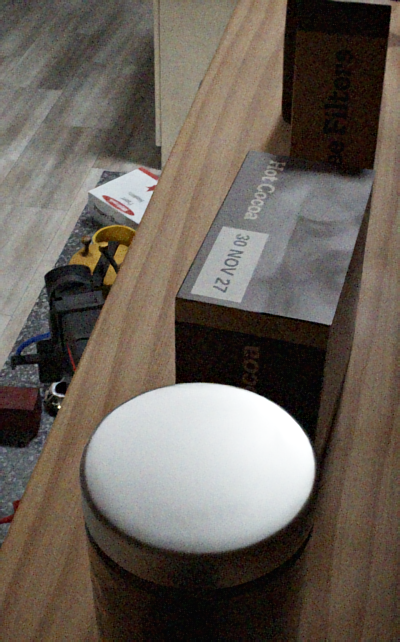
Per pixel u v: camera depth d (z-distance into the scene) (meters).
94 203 1.986
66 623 0.454
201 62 3.551
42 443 1.557
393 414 0.556
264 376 0.447
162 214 0.704
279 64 0.886
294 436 0.373
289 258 0.454
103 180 2.128
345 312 0.476
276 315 0.424
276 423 0.378
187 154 0.766
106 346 0.599
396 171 0.749
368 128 0.568
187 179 0.738
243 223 0.476
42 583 0.471
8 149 4.010
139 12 5.065
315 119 0.569
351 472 0.524
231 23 0.956
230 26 0.950
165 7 3.440
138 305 0.628
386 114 0.817
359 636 0.448
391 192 0.727
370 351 0.596
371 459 0.531
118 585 0.361
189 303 0.433
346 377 0.579
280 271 0.447
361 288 0.641
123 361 0.589
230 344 0.442
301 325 0.423
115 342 0.602
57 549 0.486
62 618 0.456
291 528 0.343
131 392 0.570
